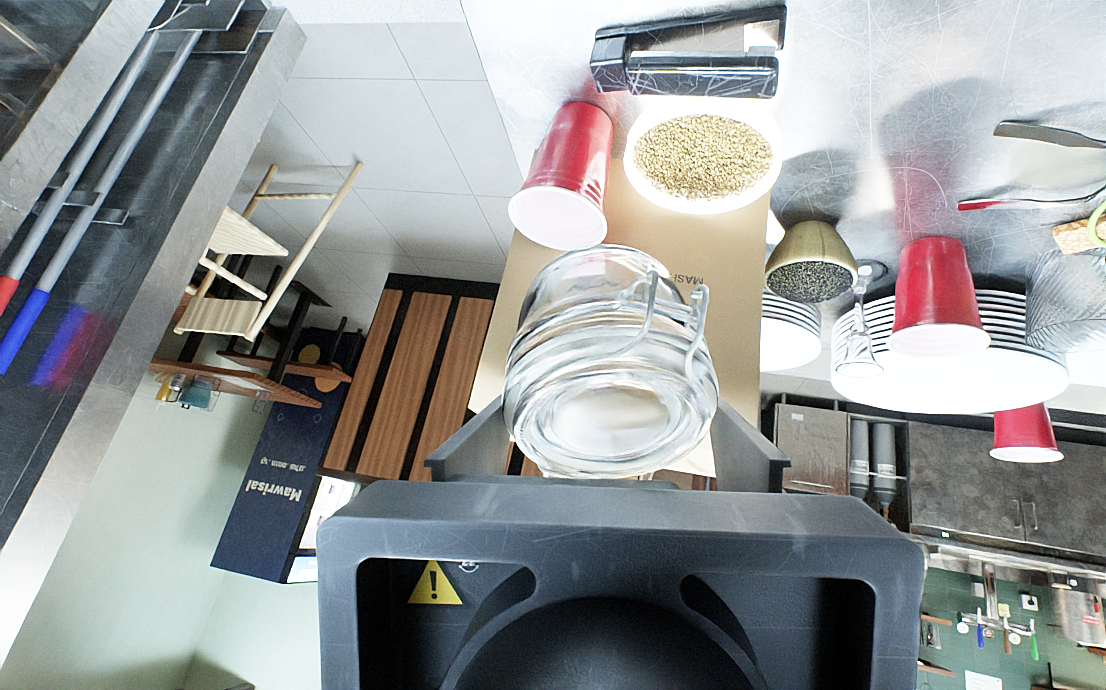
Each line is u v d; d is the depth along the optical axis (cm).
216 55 151.6
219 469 439.0
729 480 15.5
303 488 403.3
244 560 389.2
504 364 49.7
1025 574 369.6
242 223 176.2
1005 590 369.2
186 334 395.6
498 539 8.7
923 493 344.9
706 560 8.5
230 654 431.4
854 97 45.1
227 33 151.7
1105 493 329.8
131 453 365.6
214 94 145.0
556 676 7.0
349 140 207.7
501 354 50.1
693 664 7.5
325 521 8.9
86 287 125.7
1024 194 51.6
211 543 439.9
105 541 355.4
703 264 52.5
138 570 380.5
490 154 199.8
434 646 10.5
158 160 138.6
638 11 41.5
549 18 43.5
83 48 105.1
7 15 116.7
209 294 287.1
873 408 377.9
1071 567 317.5
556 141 48.7
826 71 43.3
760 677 8.6
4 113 106.3
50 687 332.9
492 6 43.4
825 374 104.4
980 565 375.5
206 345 413.3
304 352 448.7
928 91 43.3
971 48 39.4
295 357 448.2
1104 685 342.4
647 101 49.6
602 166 49.3
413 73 169.6
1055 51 38.4
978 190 52.3
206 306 191.7
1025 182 50.1
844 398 377.8
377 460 273.5
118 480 359.1
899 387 80.9
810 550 8.4
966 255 62.0
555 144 48.5
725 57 38.7
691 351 14.7
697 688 7.1
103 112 130.6
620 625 7.9
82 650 349.2
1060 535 325.1
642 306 15.1
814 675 9.9
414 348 294.8
